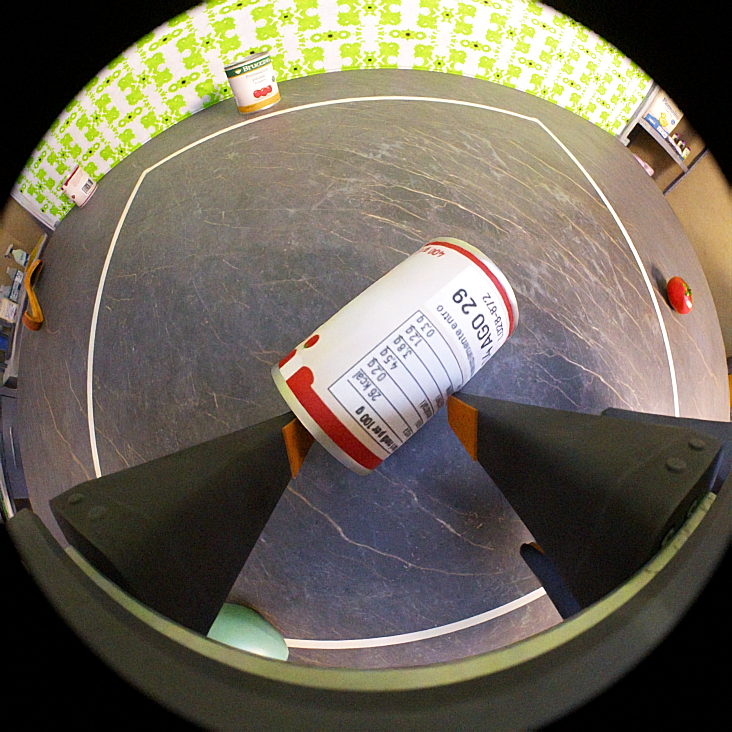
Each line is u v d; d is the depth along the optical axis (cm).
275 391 17.1
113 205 22.1
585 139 26.0
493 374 17.3
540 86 25.8
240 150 22.0
